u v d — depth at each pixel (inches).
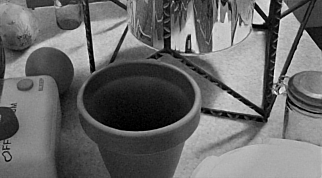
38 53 24.32
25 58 28.10
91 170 20.71
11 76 26.77
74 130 22.79
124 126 20.98
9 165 18.44
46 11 32.53
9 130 18.96
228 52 26.88
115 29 29.87
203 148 21.22
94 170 20.70
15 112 20.29
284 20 29.08
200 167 16.56
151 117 20.82
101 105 20.03
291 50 22.30
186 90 19.25
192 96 18.66
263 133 21.69
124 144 16.93
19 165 18.44
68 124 23.16
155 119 20.76
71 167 20.94
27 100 20.86
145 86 20.51
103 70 19.99
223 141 21.46
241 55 26.55
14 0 34.26
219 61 26.26
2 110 19.43
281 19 29.20
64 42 29.15
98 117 19.78
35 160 18.39
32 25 28.04
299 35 22.34
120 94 20.54
